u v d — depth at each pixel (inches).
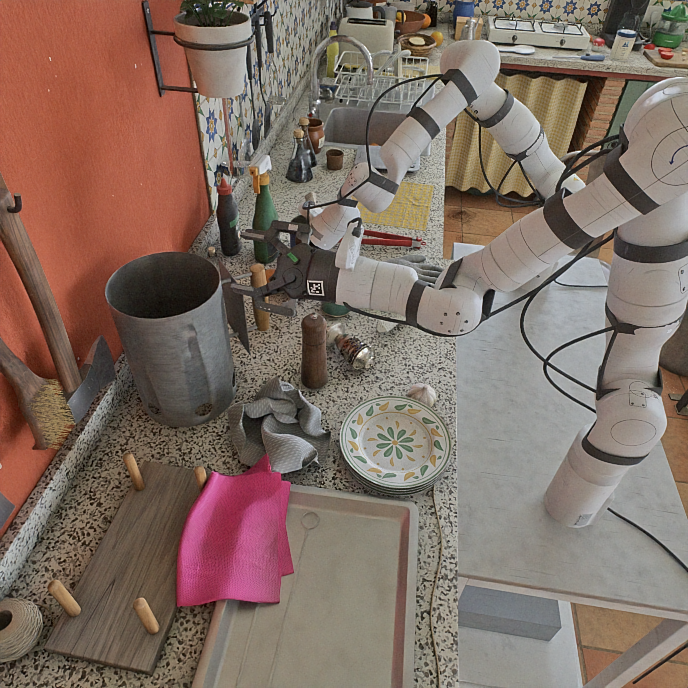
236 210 53.43
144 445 38.32
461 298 27.92
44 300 28.04
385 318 30.32
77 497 35.17
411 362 45.43
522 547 37.36
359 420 38.64
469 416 45.70
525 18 118.89
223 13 37.84
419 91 94.82
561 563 36.64
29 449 32.29
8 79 26.97
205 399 38.48
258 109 68.57
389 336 47.70
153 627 28.19
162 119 43.78
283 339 46.88
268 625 29.89
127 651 28.05
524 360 50.92
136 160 40.48
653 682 60.75
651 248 24.63
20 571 31.58
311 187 67.24
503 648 54.80
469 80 40.99
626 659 43.19
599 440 32.31
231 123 59.23
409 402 39.93
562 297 58.27
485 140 128.37
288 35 78.66
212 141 54.34
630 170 21.43
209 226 55.66
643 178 21.41
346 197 42.44
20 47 27.50
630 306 26.34
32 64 28.49
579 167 24.23
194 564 31.15
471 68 40.64
